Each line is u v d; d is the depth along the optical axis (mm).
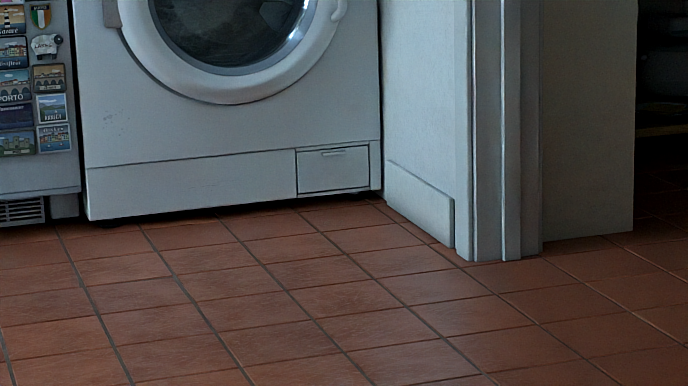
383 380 2017
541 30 2480
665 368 2031
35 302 2393
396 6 2784
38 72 2681
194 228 2801
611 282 2407
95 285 2476
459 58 2475
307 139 2881
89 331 2248
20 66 2673
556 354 2095
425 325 2230
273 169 2875
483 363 2068
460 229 2553
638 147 3362
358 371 2052
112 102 2742
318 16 2787
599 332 2178
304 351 2136
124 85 2742
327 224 2801
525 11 2454
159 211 2822
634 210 2835
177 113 2786
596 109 2615
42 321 2301
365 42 2873
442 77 2594
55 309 2355
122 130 2760
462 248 2554
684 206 2853
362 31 2866
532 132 2510
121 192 2789
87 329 2257
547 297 2342
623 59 2609
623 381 1989
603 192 2658
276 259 2587
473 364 2072
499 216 2527
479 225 2518
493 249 2538
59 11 2676
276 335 2206
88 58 2709
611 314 2261
